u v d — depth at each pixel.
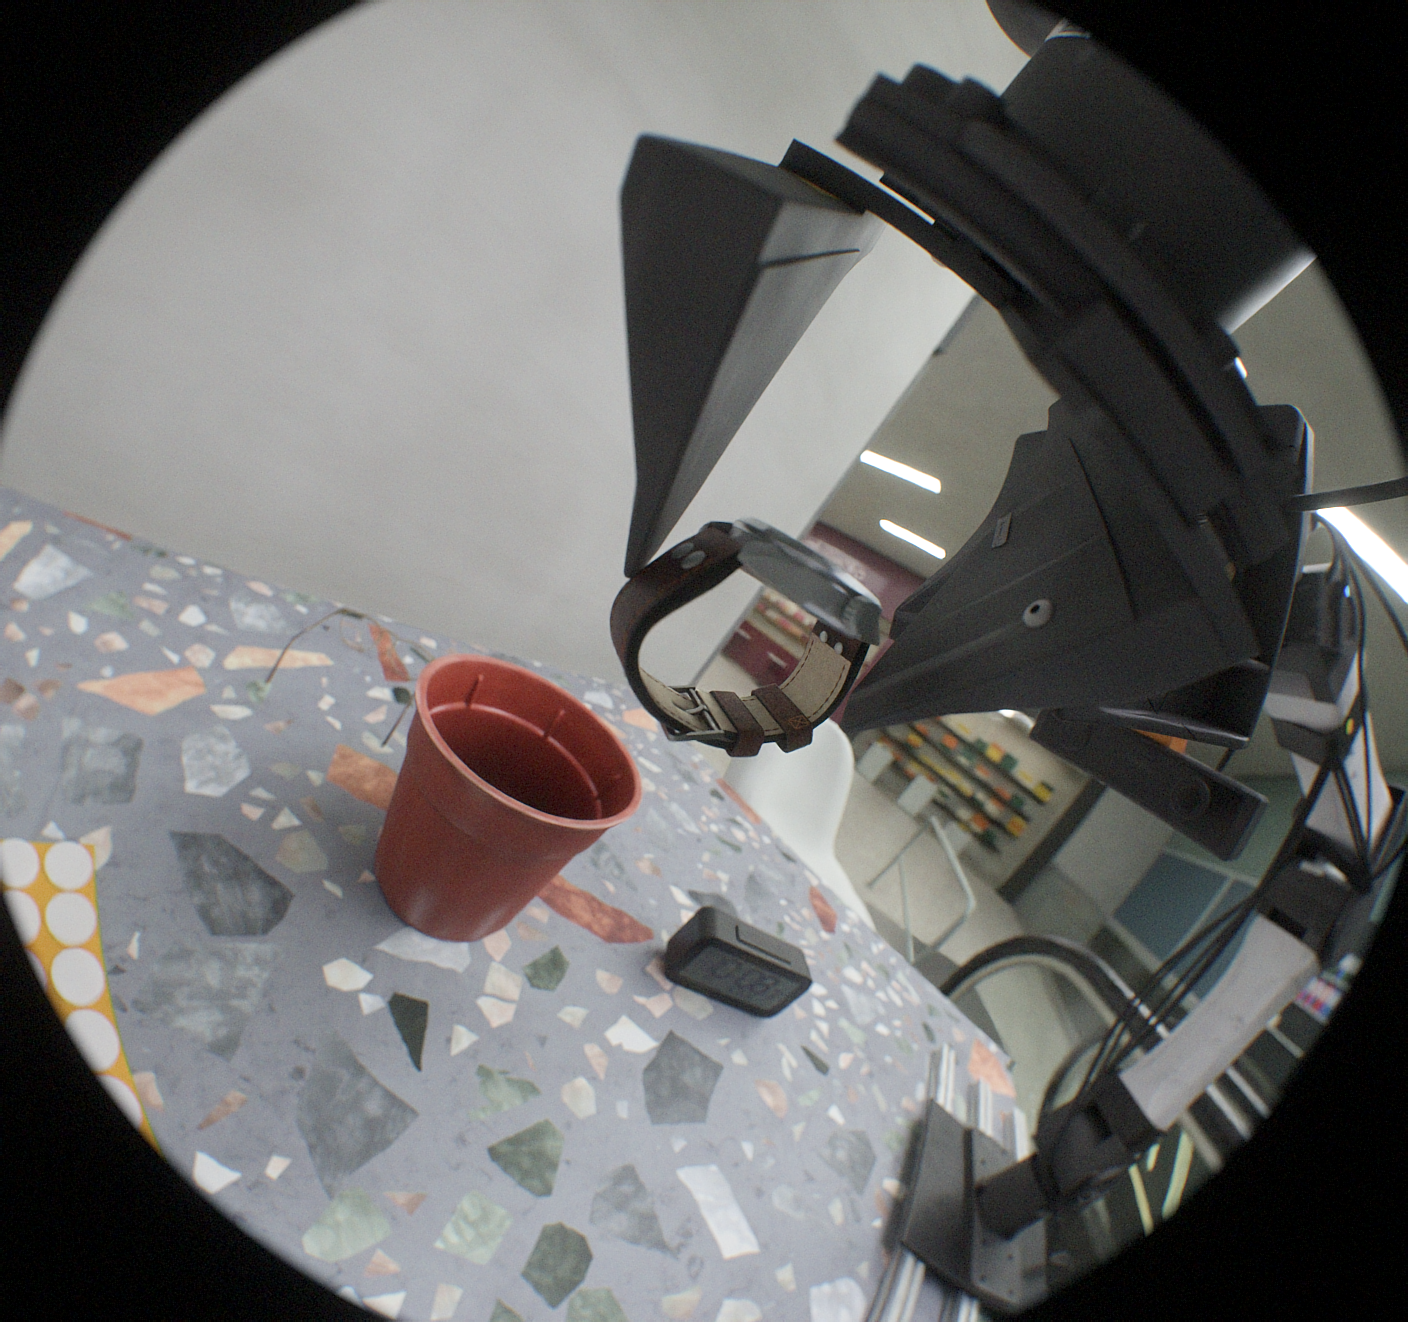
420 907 0.227
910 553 7.434
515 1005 0.234
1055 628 0.061
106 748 0.142
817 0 0.290
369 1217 0.075
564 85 0.303
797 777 1.379
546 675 0.756
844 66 0.419
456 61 0.216
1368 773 0.080
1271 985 0.111
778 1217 0.163
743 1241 0.140
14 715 0.084
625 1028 0.266
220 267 0.226
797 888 0.637
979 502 4.427
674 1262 0.116
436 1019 0.192
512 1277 0.080
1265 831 2.654
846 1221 0.168
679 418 0.061
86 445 0.204
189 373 0.268
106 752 0.141
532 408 0.595
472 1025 0.203
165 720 0.195
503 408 0.567
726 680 7.490
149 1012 0.078
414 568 0.616
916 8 0.323
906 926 1.845
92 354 0.161
